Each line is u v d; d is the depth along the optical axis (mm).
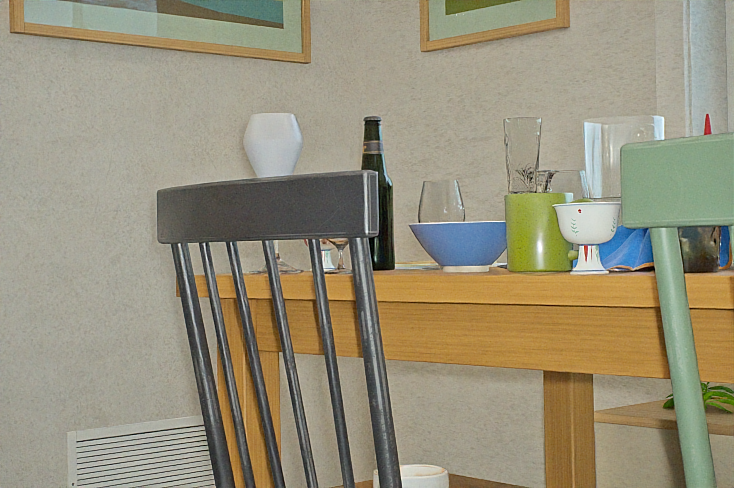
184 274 1645
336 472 3550
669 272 1054
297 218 1405
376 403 1392
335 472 3548
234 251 1529
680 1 2879
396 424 3579
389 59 3582
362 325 1383
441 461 3455
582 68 3098
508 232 1577
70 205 3016
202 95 3273
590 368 1465
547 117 3178
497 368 3306
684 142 1015
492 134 3309
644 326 1411
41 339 2959
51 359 2975
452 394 3422
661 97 2918
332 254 3555
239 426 1609
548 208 1548
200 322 1653
